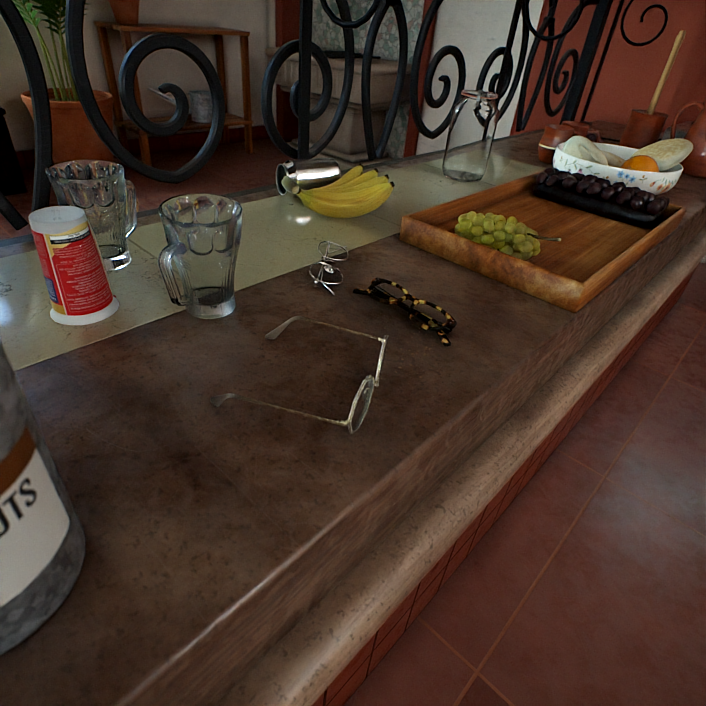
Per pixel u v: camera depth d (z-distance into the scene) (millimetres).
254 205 847
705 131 1253
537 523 1072
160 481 356
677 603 946
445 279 670
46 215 466
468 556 993
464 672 816
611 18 1895
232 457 380
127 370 456
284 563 313
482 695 790
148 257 650
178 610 283
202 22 3118
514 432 581
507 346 543
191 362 474
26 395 418
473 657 836
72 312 503
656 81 1873
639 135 1363
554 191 971
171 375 456
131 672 255
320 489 362
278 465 377
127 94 693
